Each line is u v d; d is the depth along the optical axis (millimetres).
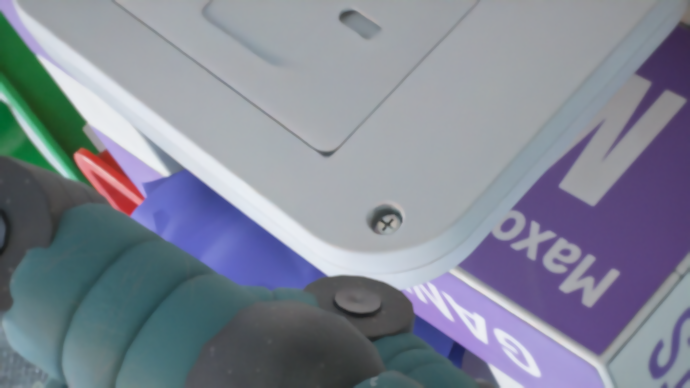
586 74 281
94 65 303
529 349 320
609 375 298
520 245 316
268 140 287
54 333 153
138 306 150
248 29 301
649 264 303
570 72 281
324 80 291
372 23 298
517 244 317
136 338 150
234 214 428
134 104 300
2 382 4720
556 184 322
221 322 149
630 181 316
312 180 281
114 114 459
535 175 286
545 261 312
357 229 275
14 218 156
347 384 145
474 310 329
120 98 304
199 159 293
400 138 282
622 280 303
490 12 291
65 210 158
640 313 298
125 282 152
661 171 315
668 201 310
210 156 288
